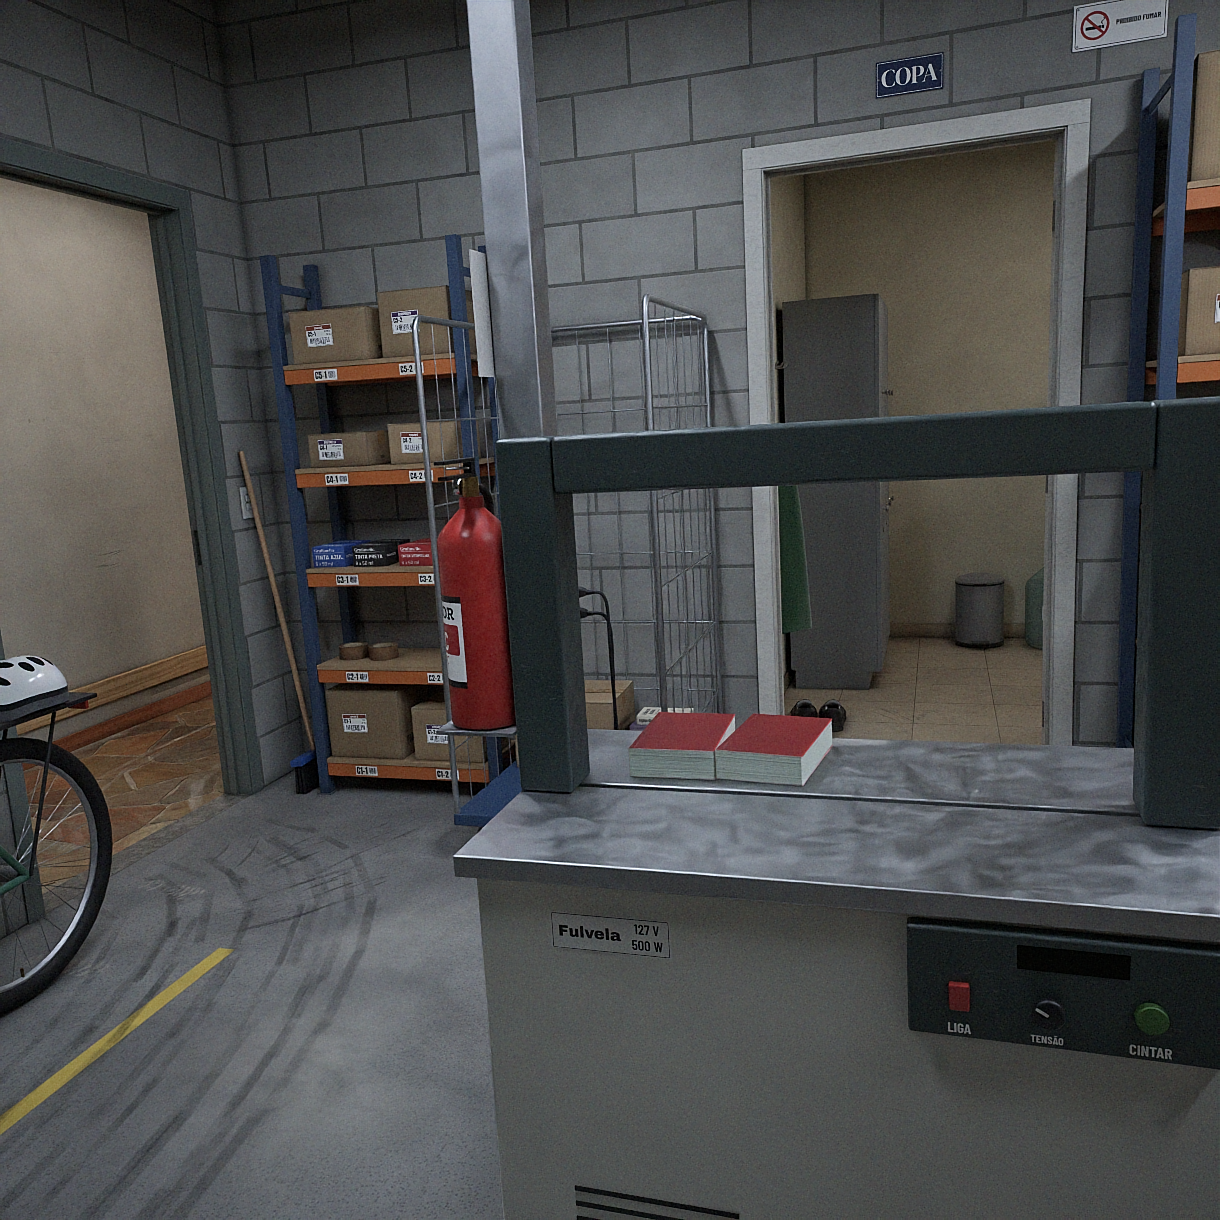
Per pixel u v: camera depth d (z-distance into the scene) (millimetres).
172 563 5475
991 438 1310
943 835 1350
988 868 1251
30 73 3145
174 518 5490
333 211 3947
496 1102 1453
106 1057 2419
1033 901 1168
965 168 5604
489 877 1367
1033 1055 1221
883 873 1252
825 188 5820
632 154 3591
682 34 3475
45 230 4733
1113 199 3207
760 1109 1336
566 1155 1435
